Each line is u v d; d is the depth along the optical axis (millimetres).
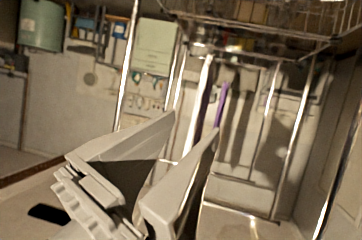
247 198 4242
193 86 4146
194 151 147
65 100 4626
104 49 4367
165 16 3591
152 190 124
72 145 4717
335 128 3315
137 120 4416
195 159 141
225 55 2146
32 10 3670
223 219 3817
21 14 3736
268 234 3634
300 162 4013
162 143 195
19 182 3389
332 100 3615
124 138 166
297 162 4021
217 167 4268
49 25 3810
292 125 3965
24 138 4890
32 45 3749
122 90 798
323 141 3609
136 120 4419
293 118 3924
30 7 3663
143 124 178
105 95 4471
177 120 4260
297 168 4033
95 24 3762
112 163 165
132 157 176
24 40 3745
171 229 113
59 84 4608
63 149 4763
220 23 1038
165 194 121
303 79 3851
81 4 3857
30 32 3717
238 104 4075
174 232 127
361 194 2489
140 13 3699
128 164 176
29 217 2914
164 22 3531
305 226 3563
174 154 4377
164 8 981
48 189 3645
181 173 133
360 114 682
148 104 4205
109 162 162
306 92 1239
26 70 4649
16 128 4895
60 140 4750
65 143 4739
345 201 2730
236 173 4222
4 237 2515
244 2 965
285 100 3937
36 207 3005
